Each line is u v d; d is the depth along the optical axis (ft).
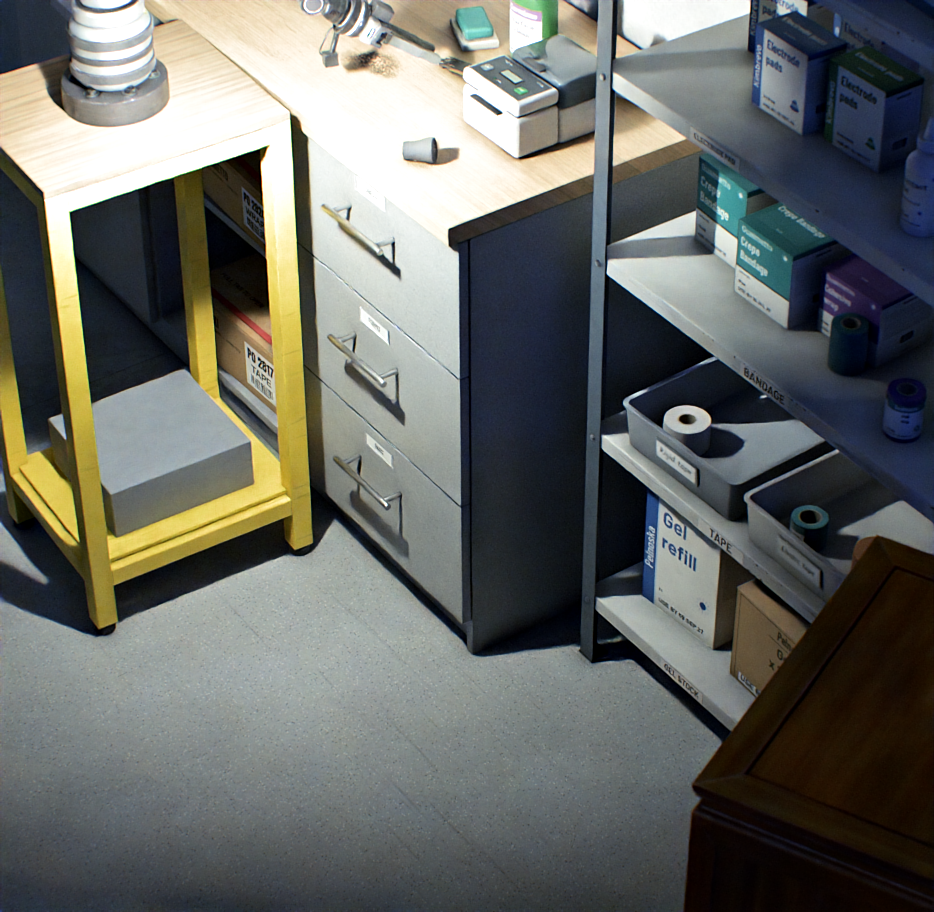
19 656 14.434
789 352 12.069
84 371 13.433
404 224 13.073
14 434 14.872
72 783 13.633
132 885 13.048
